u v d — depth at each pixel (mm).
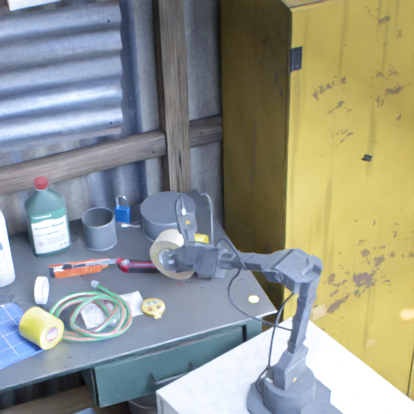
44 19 2904
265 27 2711
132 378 2944
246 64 2907
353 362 2891
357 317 3293
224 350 2993
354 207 3000
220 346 2978
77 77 3034
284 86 2699
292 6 2550
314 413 2696
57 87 3047
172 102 3155
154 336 2887
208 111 3290
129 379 2943
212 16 3082
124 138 3220
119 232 3211
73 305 2991
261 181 3044
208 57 3166
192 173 3411
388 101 2801
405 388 3596
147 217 3132
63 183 3289
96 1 2943
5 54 2929
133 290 3023
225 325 2905
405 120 2861
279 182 2913
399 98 2807
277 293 3175
